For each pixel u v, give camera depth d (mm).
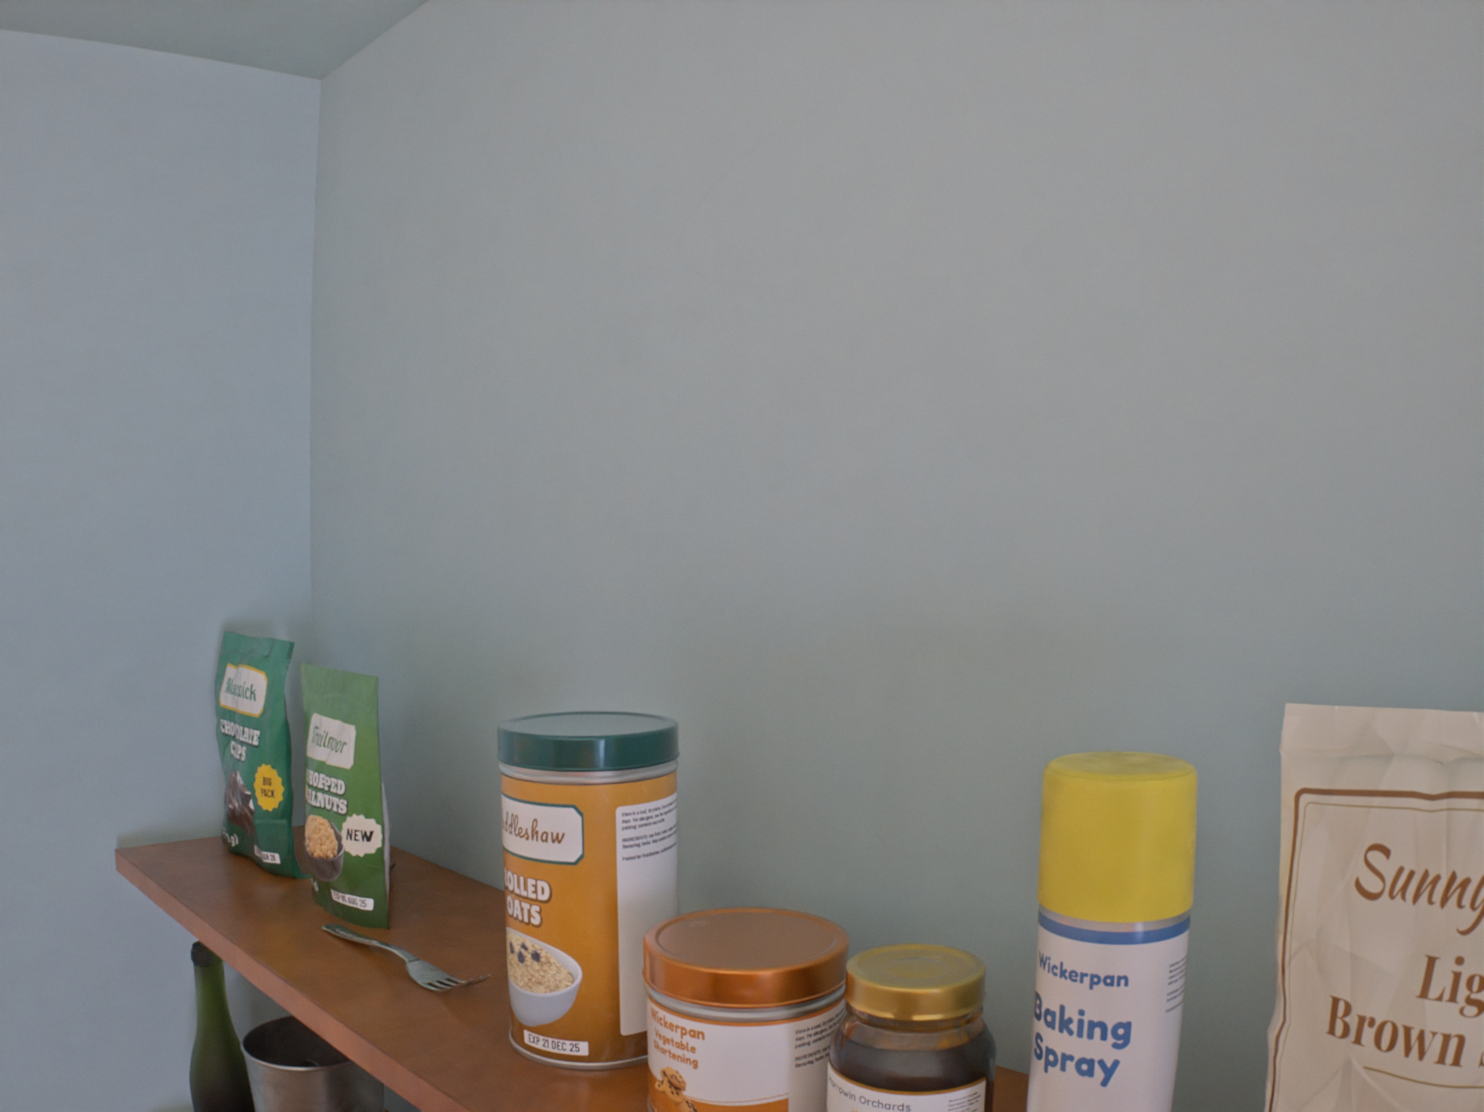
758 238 714
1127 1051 380
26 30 978
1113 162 534
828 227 671
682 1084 516
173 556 1106
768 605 713
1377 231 440
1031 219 570
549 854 597
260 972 746
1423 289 426
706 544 753
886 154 638
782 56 694
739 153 724
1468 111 402
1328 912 338
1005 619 589
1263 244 480
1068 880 392
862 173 651
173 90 1089
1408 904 315
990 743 596
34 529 1015
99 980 1043
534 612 897
